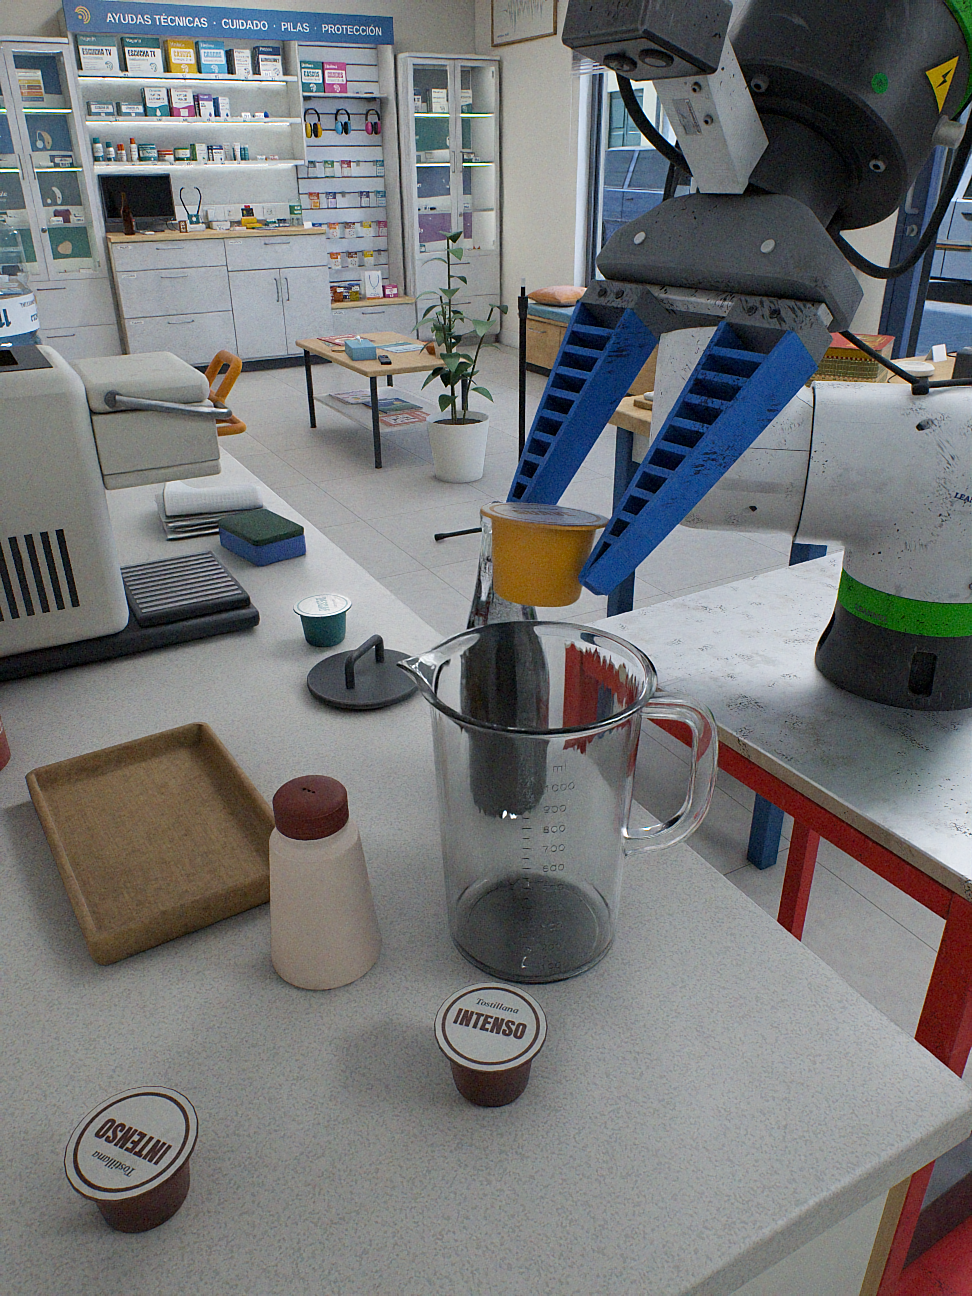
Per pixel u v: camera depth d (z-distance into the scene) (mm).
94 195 5952
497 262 7370
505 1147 437
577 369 449
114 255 6008
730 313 383
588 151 6324
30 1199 418
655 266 414
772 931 558
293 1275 388
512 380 6391
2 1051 487
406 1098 461
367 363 4508
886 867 684
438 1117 451
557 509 412
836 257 359
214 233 6219
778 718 807
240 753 731
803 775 733
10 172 6007
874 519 769
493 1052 440
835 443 754
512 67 6716
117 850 620
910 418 747
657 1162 430
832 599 1023
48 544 799
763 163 385
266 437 5129
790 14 370
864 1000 511
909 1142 438
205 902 556
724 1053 482
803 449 765
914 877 664
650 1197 415
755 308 375
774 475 774
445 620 3063
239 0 6247
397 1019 503
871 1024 497
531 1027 453
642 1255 394
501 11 6660
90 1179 387
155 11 5820
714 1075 470
